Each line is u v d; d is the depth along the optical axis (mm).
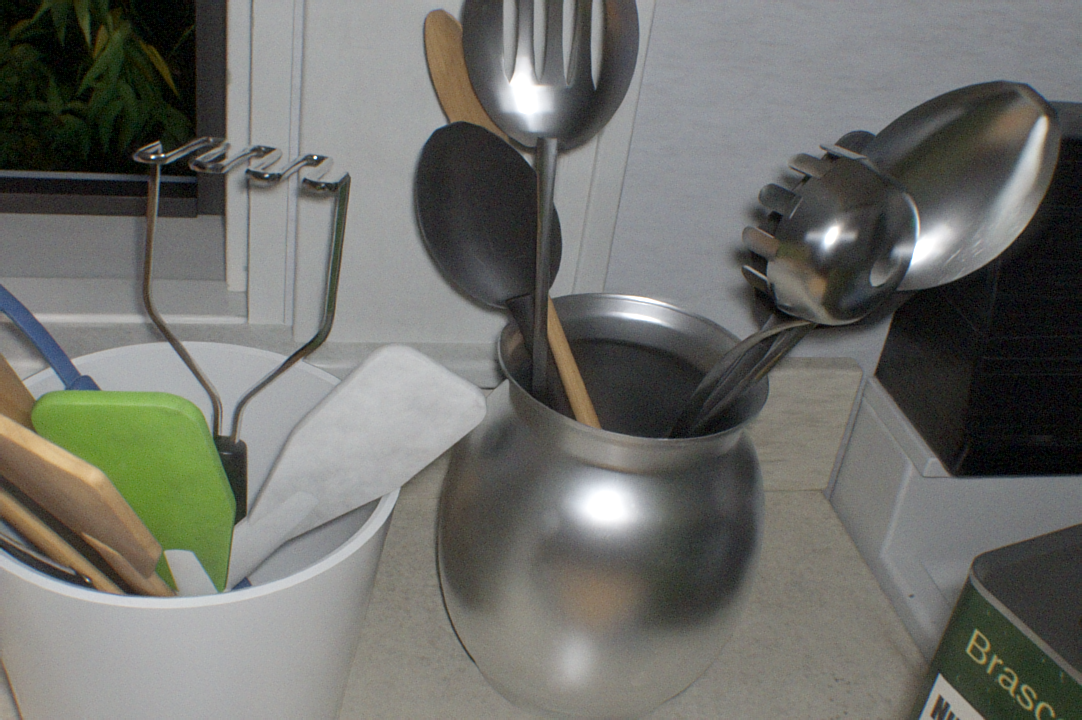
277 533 525
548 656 594
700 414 613
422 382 476
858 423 816
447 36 573
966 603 386
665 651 593
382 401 481
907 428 759
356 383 473
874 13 687
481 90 556
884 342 791
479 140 570
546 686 610
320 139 648
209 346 598
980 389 694
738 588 604
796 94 705
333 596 497
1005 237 535
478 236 599
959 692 393
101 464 406
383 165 662
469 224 597
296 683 516
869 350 814
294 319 704
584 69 552
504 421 596
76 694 492
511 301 599
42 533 498
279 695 513
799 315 501
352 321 710
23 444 326
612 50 542
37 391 560
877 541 792
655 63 679
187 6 3150
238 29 655
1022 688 371
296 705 527
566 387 637
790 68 695
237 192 704
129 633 461
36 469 347
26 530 497
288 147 667
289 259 701
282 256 701
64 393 385
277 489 508
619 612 575
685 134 705
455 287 710
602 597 572
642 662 593
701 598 585
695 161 716
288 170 549
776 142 719
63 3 2212
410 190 673
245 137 688
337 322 708
